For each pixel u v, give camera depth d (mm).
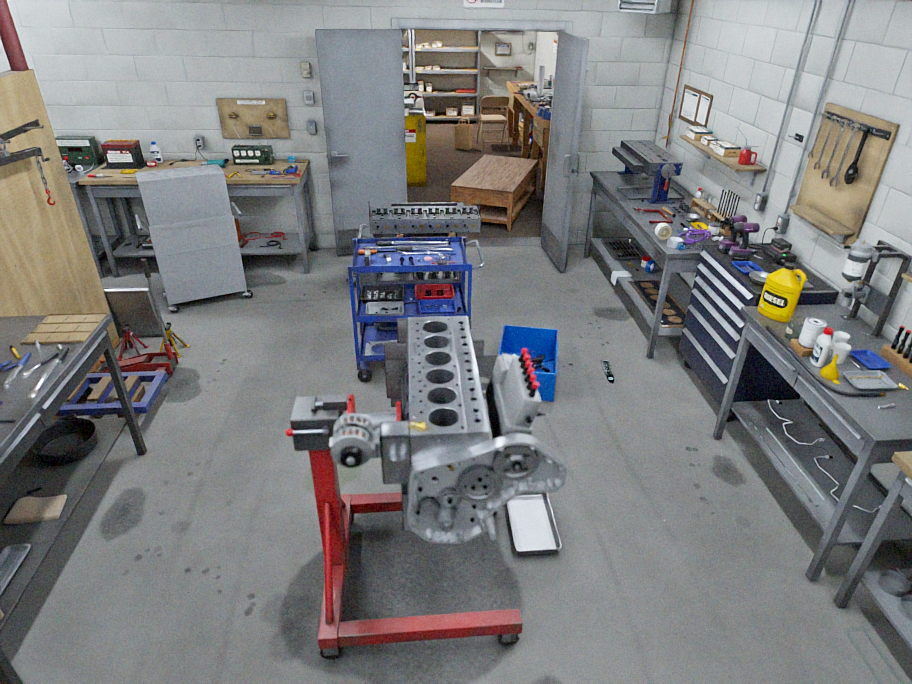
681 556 3066
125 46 5219
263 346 4663
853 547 3140
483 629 2534
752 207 4383
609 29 5514
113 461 3554
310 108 5614
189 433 3781
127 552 3009
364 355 4215
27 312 3554
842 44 3432
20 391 2605
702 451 3748
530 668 2555
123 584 2854
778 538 3179
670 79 5669
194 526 3158
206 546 3051
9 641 2603
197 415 3933
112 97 5411
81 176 5281
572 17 5434
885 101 3139
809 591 2908
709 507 3353
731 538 3172
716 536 3181
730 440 3843
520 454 2016
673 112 5633
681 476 3556
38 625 2669
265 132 5662
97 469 3147
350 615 2745
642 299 5028
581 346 4770
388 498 3117
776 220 4022
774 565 3032
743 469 3619
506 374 2247
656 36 5582
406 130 7763
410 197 7781
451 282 4504
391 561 2999
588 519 3260
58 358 2780
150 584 2857
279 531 3143
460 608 2787
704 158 5068
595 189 5814
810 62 3708
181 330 4838
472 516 2173
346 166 5721
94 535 3093
